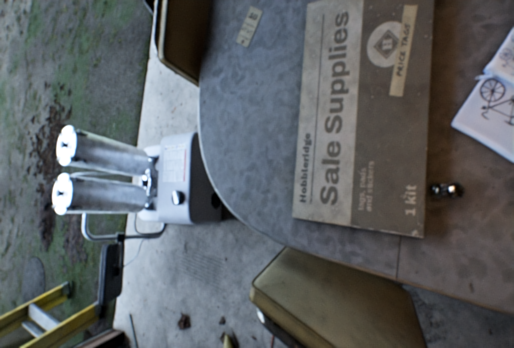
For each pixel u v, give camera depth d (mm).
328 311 486
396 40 485
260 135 634
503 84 426
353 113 509
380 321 512
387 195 467
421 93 458
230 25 712
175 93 1832
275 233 591
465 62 458
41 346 1596
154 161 1696
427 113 451
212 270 1541
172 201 1226
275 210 597
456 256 437
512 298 401
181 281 1643
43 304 1990
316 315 467
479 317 971
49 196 2445
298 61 606
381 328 492
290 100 606
